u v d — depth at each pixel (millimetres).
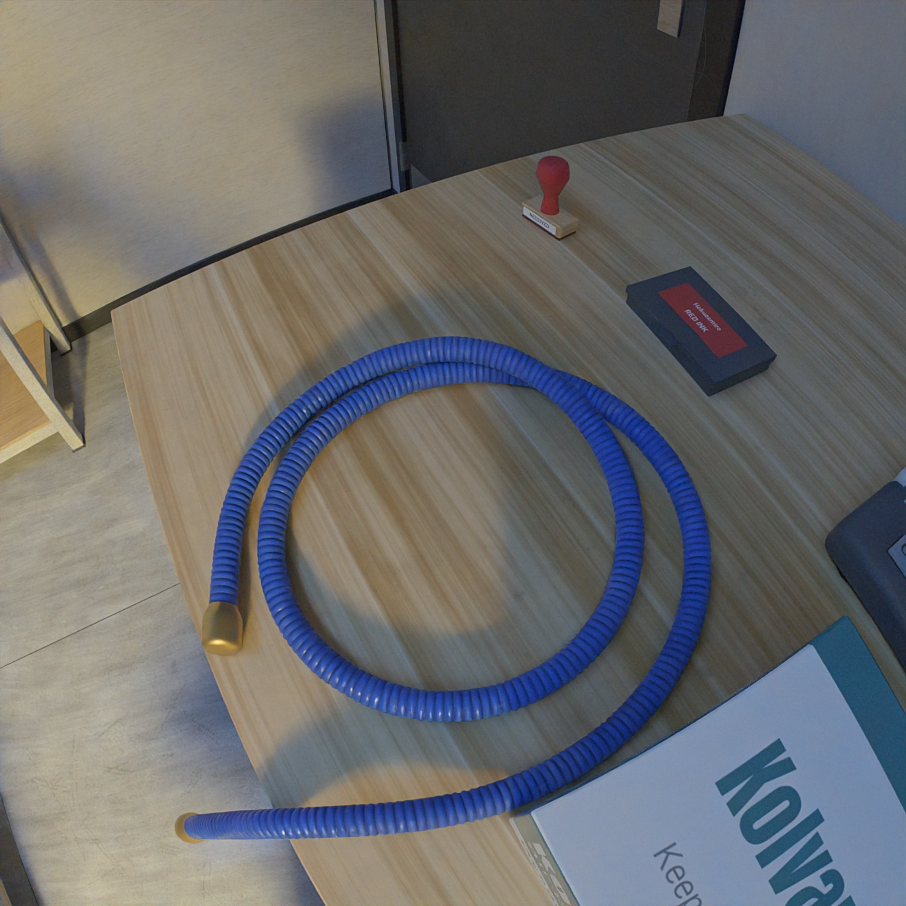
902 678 282
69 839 925
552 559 340
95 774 1016
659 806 170
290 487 355
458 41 1197
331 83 1566
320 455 383
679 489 346
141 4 1104
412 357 395
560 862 162
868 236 519
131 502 1386
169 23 1186
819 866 149
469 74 1233
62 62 1100
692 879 154
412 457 380
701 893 151
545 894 239
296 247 501
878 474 362
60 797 977
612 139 602
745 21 590
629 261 481
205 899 888
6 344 1144
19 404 1397
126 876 897
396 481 371
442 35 1239
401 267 480
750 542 340
